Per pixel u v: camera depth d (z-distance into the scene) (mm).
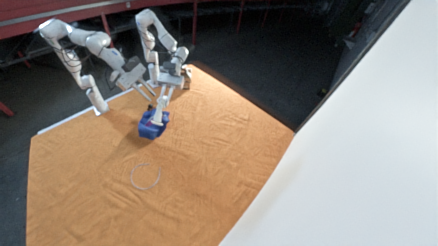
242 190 695
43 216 545
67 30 553
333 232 149
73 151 828
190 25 5816
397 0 1392
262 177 743
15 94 2396
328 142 362
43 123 1888
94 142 892
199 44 4171
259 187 702
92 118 1050
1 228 927
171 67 686
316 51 4384
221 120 1072
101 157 816
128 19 2930
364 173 171
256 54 3812
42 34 536
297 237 200
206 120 1072
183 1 3024
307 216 220
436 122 117
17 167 1357
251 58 3600
